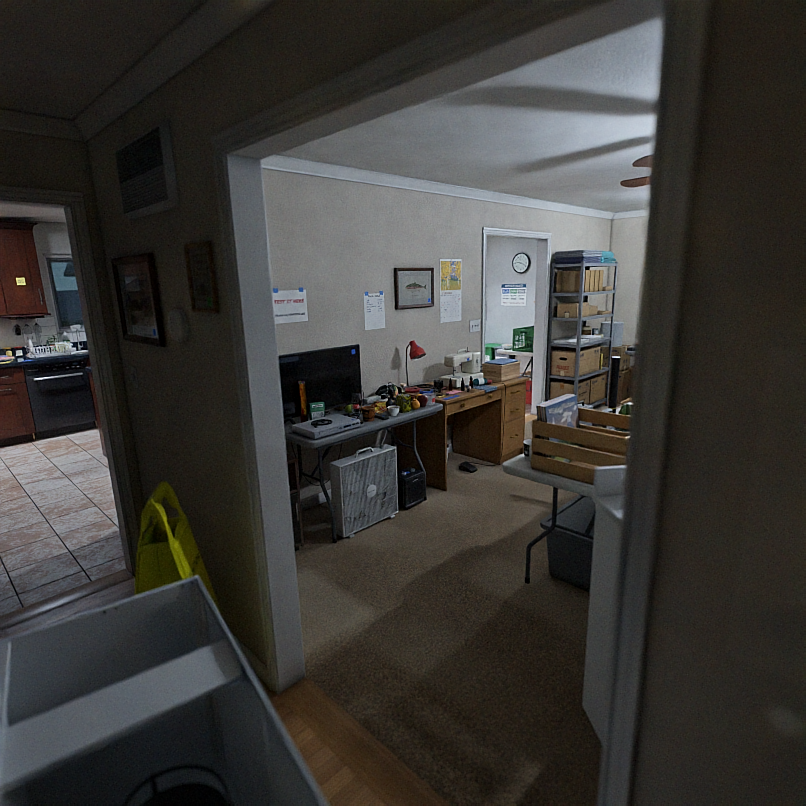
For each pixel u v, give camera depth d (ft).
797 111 2.106
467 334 16.112
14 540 11.369
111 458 9.303
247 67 4.758
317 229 11.594
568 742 6.070
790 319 2.250
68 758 3.303
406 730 6.293
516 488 13.392
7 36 5.269
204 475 7.349
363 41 3.696
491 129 9.070
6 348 18.971
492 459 15.238
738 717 2.723
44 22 5.014
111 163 7.643
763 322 2.321
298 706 6.673
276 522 6.442
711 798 2.911
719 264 2.400
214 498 7.246
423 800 5.424
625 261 22.074
